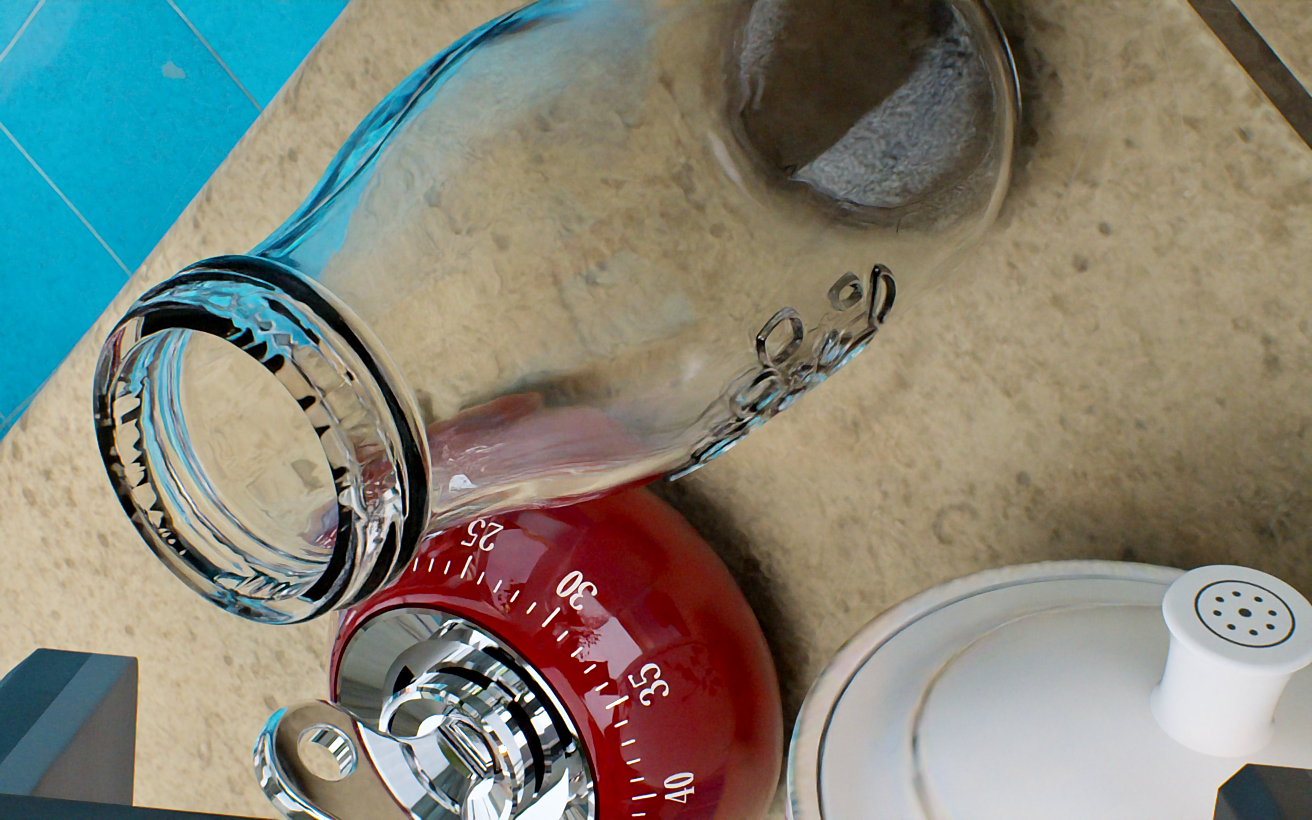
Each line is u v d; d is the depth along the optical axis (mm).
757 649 448
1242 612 341
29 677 188
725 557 463
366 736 443
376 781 440
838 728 369
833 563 450
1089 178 393
